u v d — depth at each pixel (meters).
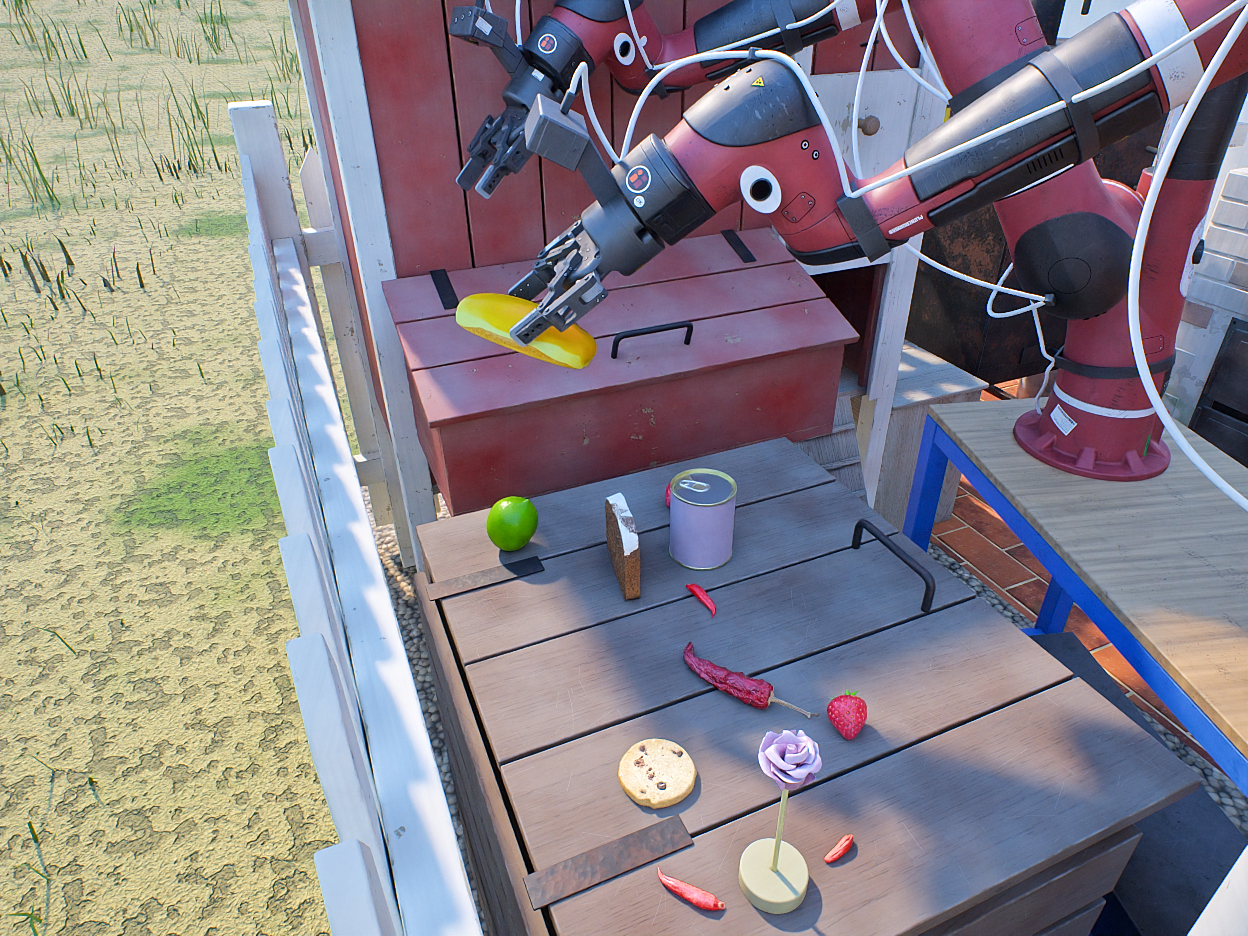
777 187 0.707
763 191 0.783
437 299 1.209
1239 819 1.410
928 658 0.795
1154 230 1.010
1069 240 0.886
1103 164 1.885
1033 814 0.647
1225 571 0.952
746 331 1.250
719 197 0.718
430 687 1.694
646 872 0.609
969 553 2.056
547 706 0.749
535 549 0.952
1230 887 0.307
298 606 0.480
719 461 1.117
